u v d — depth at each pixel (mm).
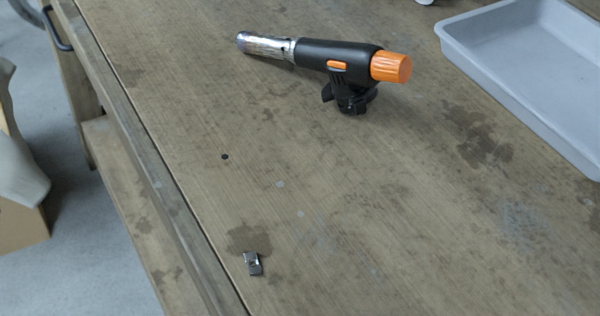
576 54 639
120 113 521
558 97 581
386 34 643
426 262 432
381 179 488
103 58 575
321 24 647
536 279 429
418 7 689
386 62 470
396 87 578
